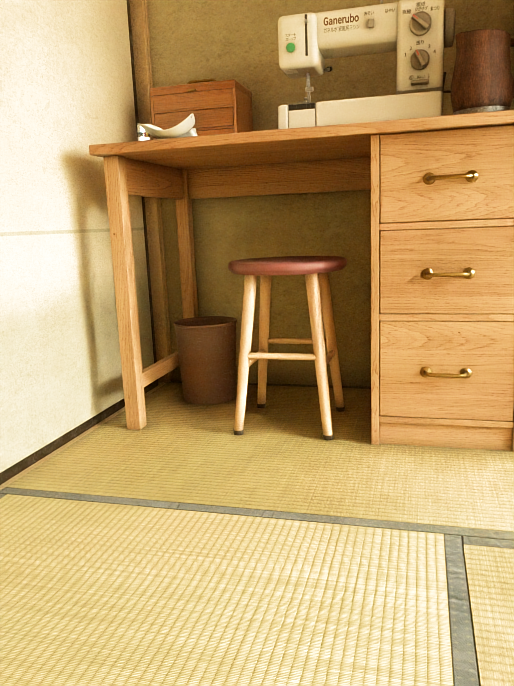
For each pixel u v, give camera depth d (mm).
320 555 956
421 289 1319
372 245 1325
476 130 1227
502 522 1036
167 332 2045
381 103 1395
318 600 843
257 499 1160
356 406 1716
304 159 1725
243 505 1138
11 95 1296
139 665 731
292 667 718
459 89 1288
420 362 1353
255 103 1829
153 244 1977
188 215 1888
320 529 1037
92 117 1613
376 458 1336
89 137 1600
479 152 1234
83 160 1574
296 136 1300
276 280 1926
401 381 1372
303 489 1196
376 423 1406
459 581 874
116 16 1730
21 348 1341
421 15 1346
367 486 1198
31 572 941
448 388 1348
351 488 1191
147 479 1273
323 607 827
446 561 926
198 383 1775
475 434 1362
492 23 1625
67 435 1519
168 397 1884
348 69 1742
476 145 1233
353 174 1745
